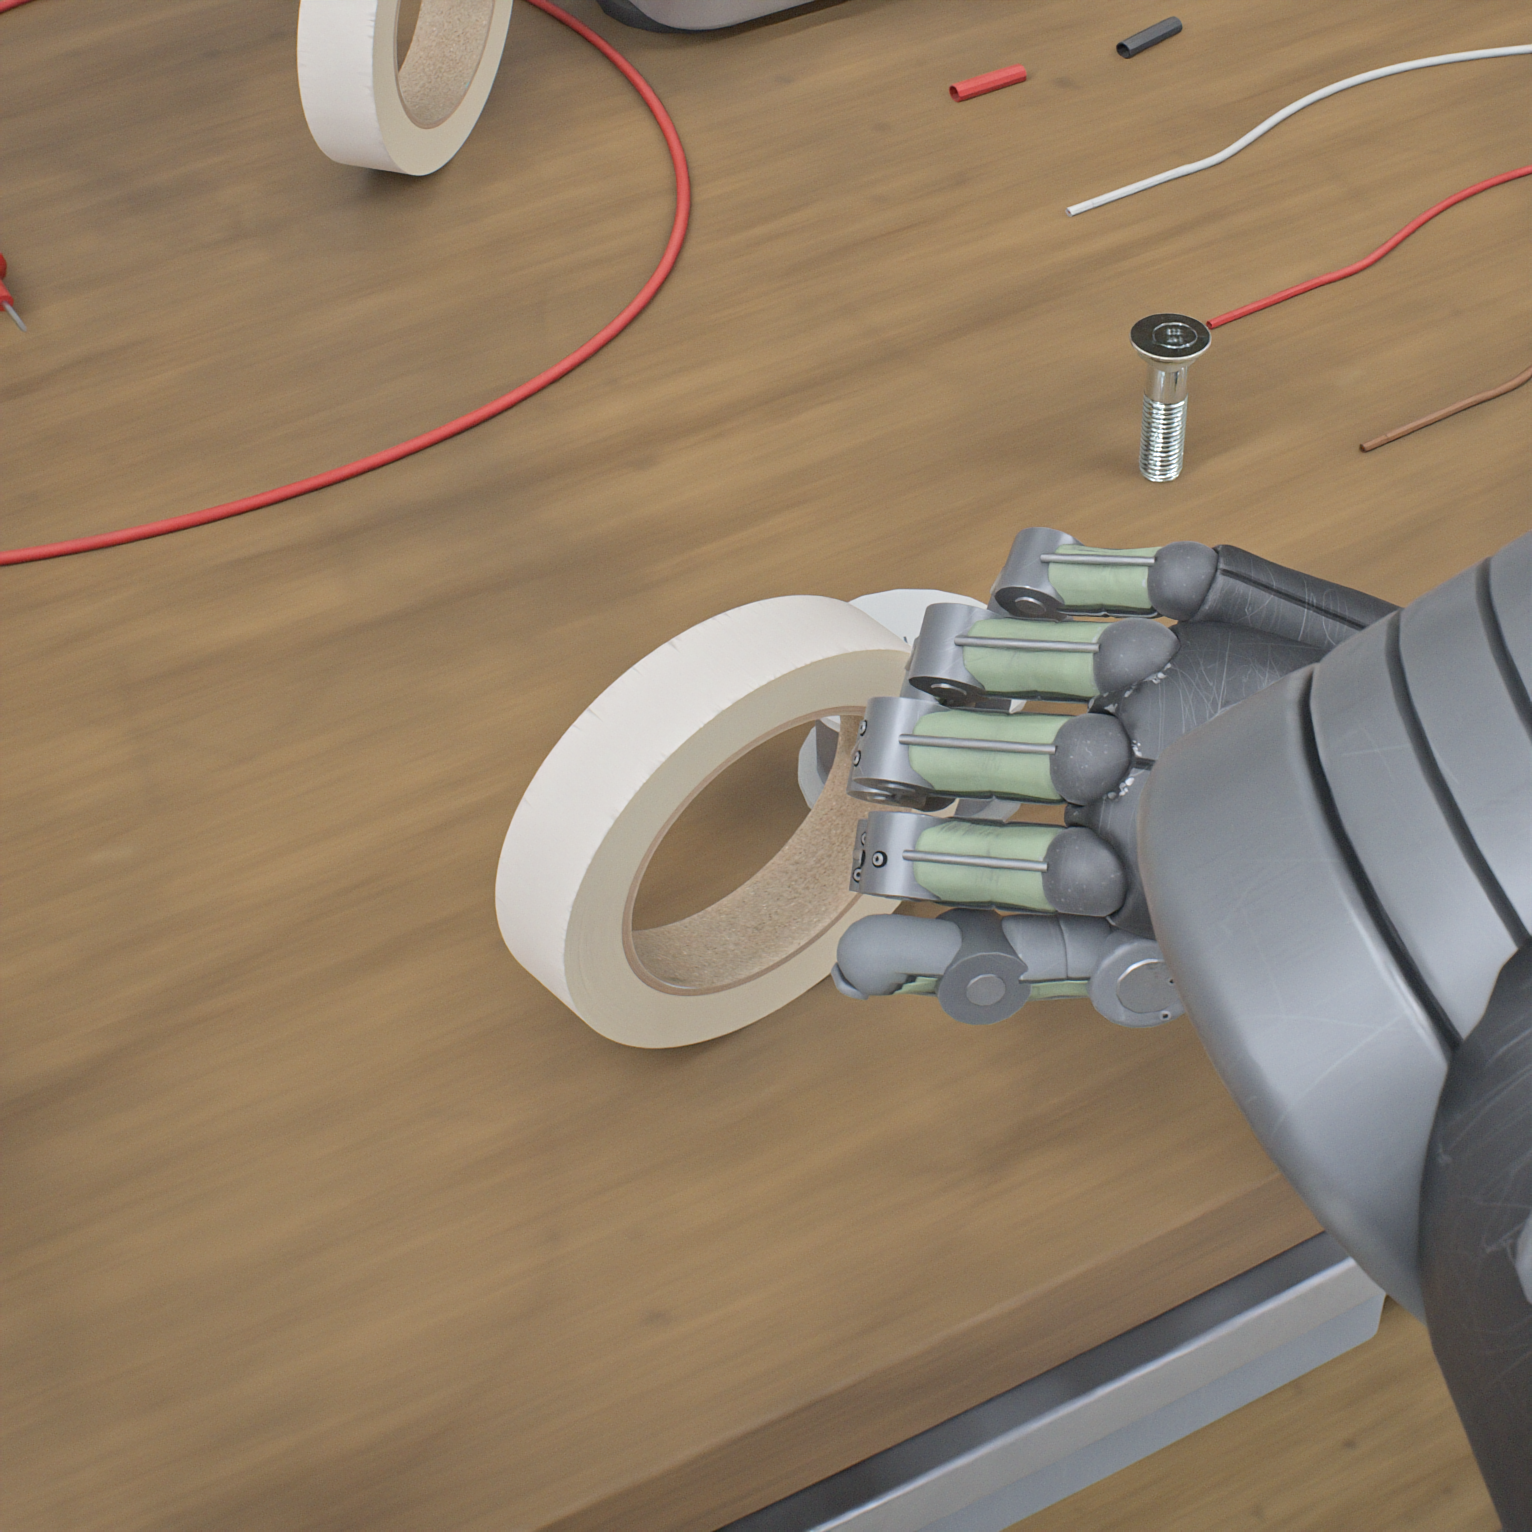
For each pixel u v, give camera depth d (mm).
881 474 906
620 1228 696
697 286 975
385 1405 656
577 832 673
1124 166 1030
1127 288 978
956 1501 752
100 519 885
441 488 898
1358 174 1029
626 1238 694
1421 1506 1399
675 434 919
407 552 876
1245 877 337
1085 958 625
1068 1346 708
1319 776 344
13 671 835
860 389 937
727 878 783
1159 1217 702
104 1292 676
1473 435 924
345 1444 647
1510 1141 309
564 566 873
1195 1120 724
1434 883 325
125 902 770
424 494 896
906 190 1018
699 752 676
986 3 1108
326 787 804
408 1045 737
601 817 671
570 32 1090
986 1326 682
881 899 754
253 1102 722
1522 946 318
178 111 1049
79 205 1006
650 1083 730
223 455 908
